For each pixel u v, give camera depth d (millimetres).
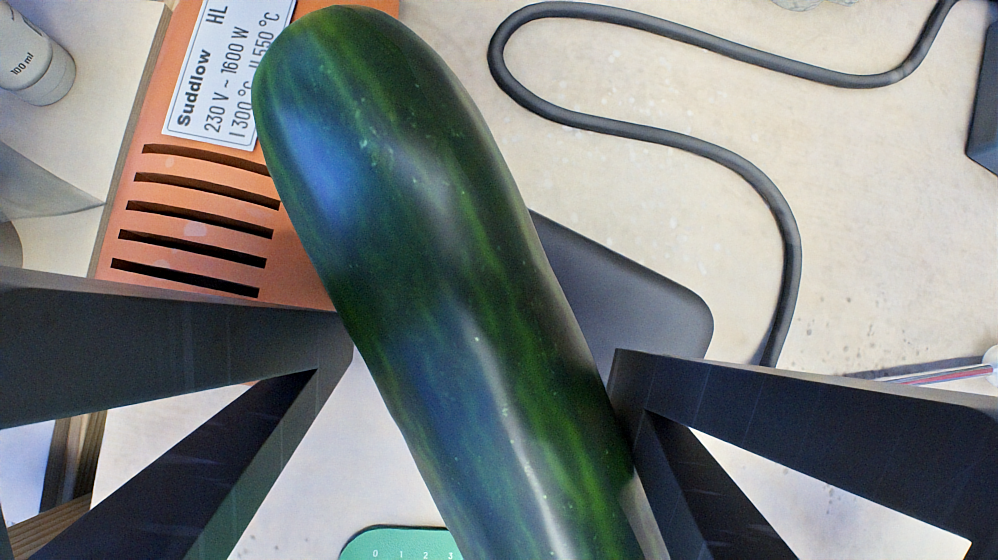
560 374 78
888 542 232
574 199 230
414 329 76
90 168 290
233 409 76
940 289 246
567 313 84
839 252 241
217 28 142
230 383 60
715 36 238
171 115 138
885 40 256
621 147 234
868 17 256
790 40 249
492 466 80
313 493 208
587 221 229
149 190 139
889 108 252
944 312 245
